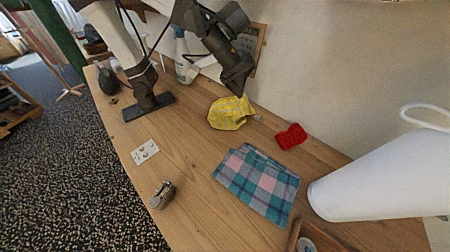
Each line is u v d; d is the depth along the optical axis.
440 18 0.151
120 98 0.502
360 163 0.170
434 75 0.176
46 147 1.200
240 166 0.314
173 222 0.230
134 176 0.291
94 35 0.926
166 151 0.346
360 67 0.242
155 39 0.834
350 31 0.228
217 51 0.307
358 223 0.223
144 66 0.357
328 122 0.343
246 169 0.308
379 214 0.146
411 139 0.119
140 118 0.429
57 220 0.786
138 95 0.385
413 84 0.198
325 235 0.195
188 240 0.211
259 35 0.356
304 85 0.347
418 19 0.165
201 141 0.375
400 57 0.195
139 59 0.339
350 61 0.250
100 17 0.247
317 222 0.229
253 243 0.209
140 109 0.446
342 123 0.317
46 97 1.821
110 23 0.260
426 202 0.105
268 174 0.298
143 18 0.777
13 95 1.428
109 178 1.039
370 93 0.249
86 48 0.901
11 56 3.066
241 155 0.336
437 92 0.181
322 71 0.298
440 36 0.157
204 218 0.238
